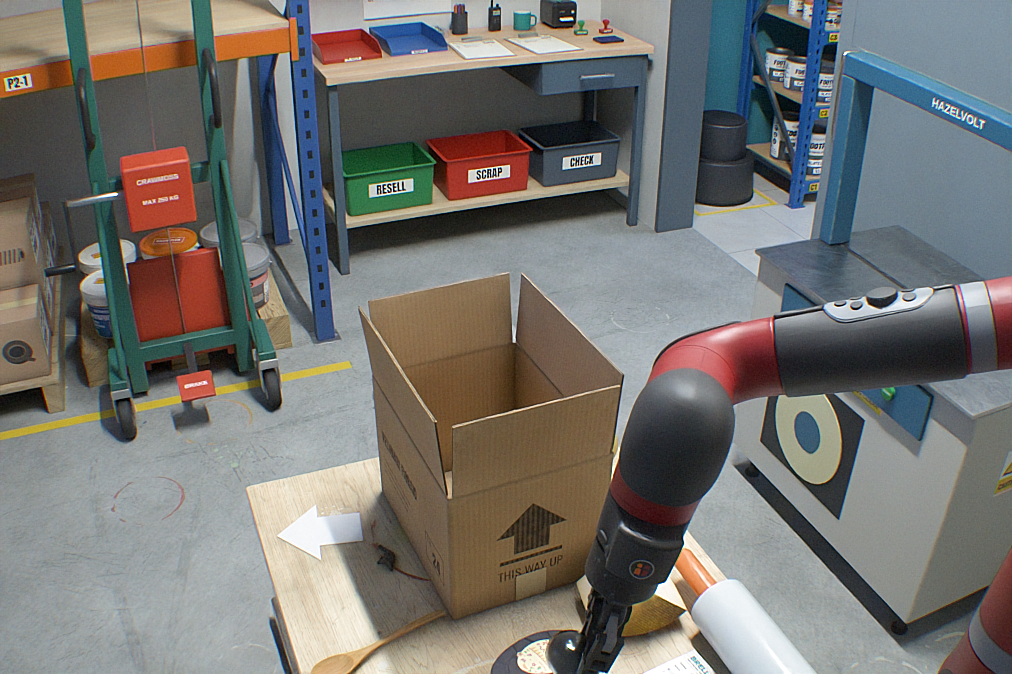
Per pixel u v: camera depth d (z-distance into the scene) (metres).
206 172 3.074
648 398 0.843
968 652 0.870
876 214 3.075
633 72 4.247
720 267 4.330
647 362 3.639
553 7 4.388
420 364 1.534
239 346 3.439
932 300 0.865
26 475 2.986
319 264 3.572
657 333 3.822
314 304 3.647
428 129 4.651
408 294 1.479
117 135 4.058
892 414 2.274
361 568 1.467
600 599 0.943
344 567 1.468
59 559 2.660
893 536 2.362
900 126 2.874
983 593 2.581
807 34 5.217
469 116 4.701
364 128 4.520
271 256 4.378
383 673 1.291
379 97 4.471
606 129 4.637
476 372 1.588
